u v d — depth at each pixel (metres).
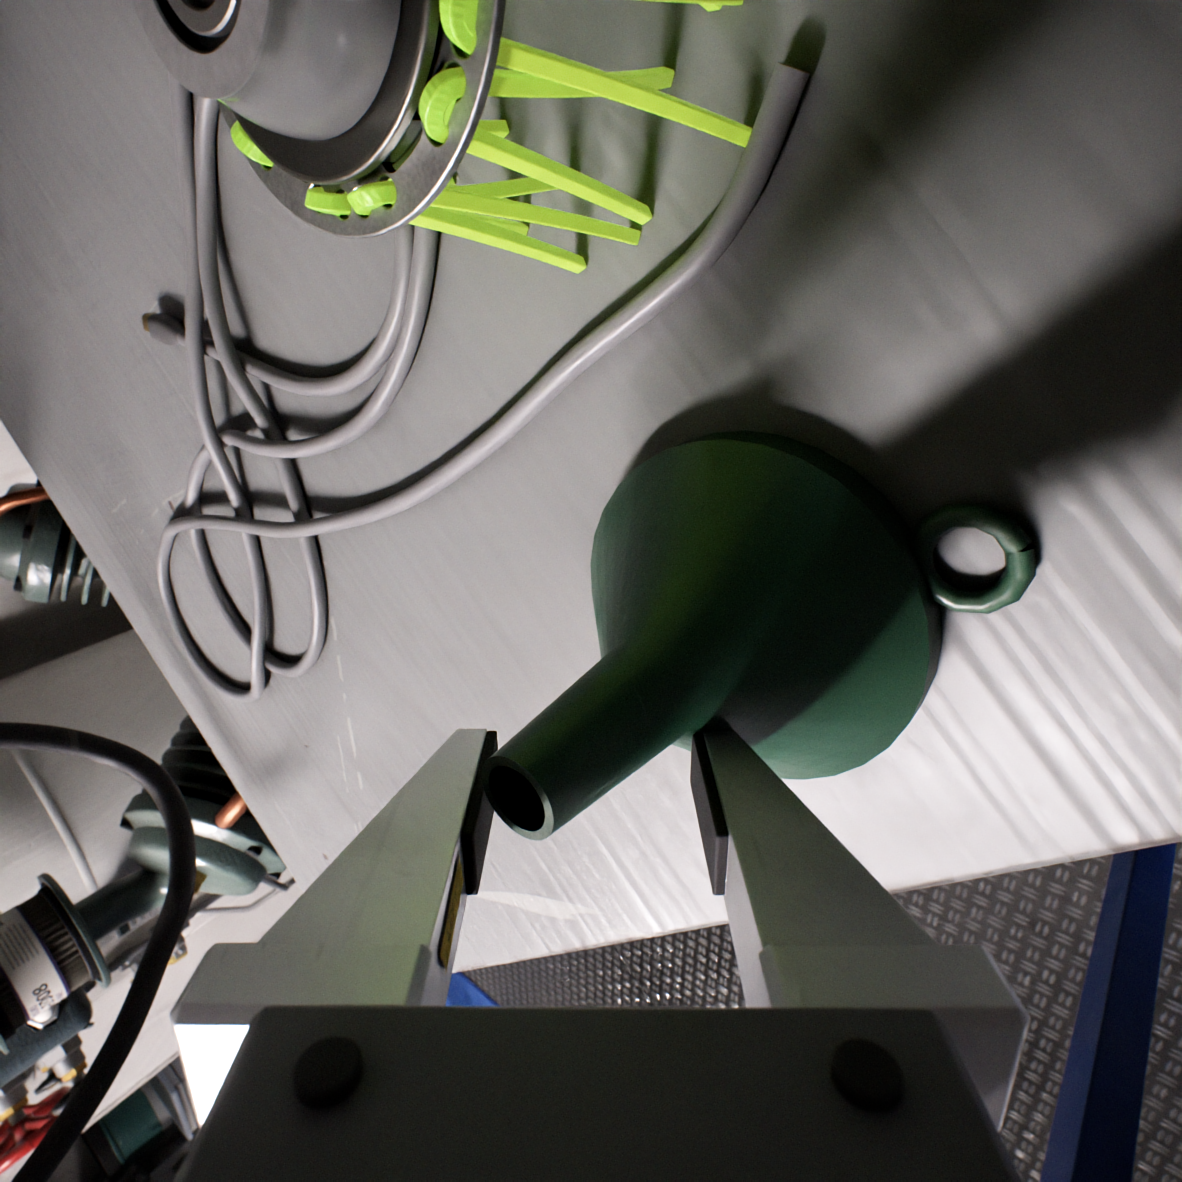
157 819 0.710
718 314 0.161
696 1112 0.066
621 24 0.152
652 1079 0.069
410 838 0.119
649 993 1.900
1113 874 0.728
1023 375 0.131
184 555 0.389
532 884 0.294
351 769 0.358
